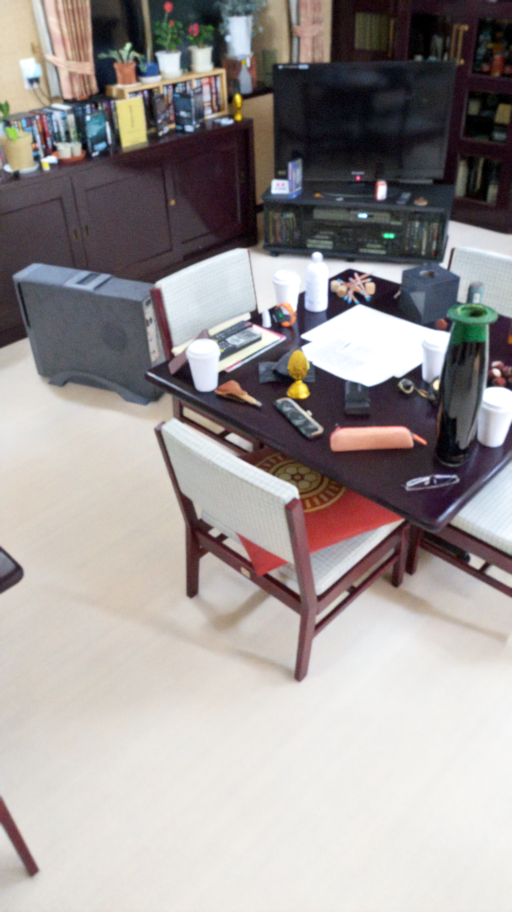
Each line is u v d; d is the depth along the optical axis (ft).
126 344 9.331
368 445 5.629
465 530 6.310
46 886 4.916
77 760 5.649
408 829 5.142
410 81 11.965
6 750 5.737
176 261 13.084
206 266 8.154
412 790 5.369
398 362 6.724
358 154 12.763
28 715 5.985
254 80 14.664
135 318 9.014
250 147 13.208
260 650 6.438
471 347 4.821
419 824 5.168
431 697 5.997
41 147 11.177
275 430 5.908
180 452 5.521
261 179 15.589
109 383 9.834
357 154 12.765
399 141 12.552
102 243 11.819
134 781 5.496
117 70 11.745
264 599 6.917
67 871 4.989
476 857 4.975
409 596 6.888
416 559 6.949
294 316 7.308
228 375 6.642
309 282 7.468
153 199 12.193
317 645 6.462
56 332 9.724
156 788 5.446
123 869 4.988
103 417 9.555
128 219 11.994
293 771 5.518
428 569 7.162
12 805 5.377
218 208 13.456
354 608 6.791
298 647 5.938
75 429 9.349
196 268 8.060
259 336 6.973
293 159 12.944
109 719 5.930
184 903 4.803
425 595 6.892
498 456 5.530
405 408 6.106
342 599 6.885
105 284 9.231
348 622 6.660
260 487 4.964
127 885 4.904
